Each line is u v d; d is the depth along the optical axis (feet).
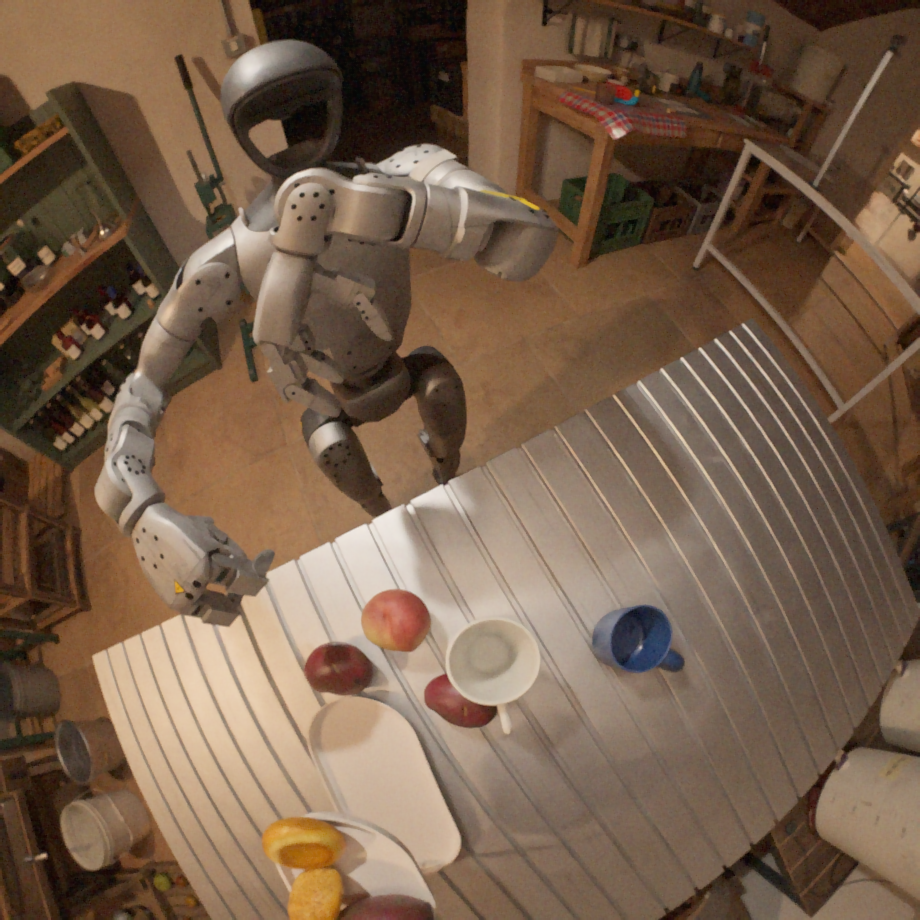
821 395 5.181
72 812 1.828
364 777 1.272
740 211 6.553
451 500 1.845
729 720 1.346
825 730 1.189
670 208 5.748
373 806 1.207
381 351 1.929
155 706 1.346
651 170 7.061
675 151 6.643
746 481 1.847
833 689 1.290
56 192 2.210
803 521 1.734
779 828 1.421
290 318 0.943
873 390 5.290
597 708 1.440
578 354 5.371
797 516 1.749
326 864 0.607
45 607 3.315
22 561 2.764
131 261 3.786
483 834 1.181
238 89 0.606
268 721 1.396
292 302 0.924
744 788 1.142
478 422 4.960
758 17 2.826
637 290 5.937
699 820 1.113
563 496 1.842
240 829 1.096
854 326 6.053
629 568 1.696
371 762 1.307
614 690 1.470
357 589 1.714
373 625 1.405
